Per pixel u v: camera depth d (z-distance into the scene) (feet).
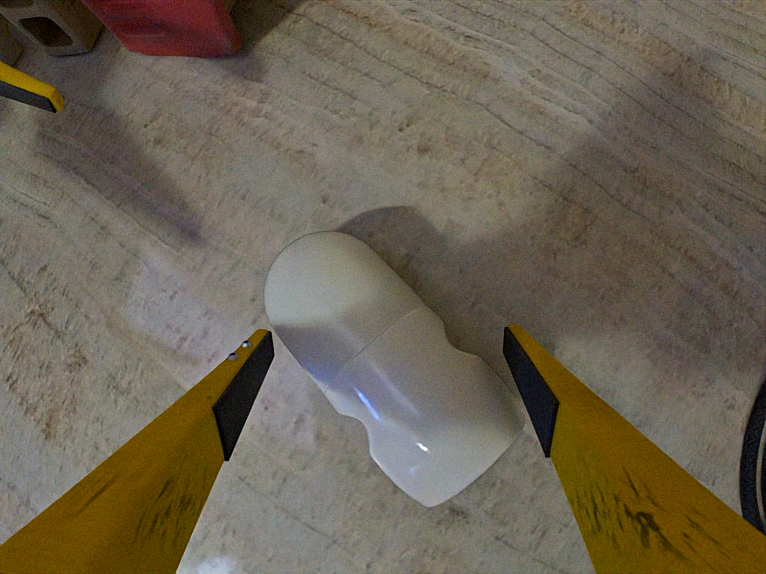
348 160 0.584
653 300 0.512
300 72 0.620
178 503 0.236
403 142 0.582
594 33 0.593
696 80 0.565
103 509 0.188
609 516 0.202
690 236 0.522
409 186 0.569
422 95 0.594
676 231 0.526
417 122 0.586
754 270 0.504
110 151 0.628
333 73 0.614
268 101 0.615
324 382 0.418
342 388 0.403
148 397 0.547
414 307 0.424
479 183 0.562
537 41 0.597
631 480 0.201
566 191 0.549
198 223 0.587
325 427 0.521
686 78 0.567
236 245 0.576
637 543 0.171
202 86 0.633
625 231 0.532
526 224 0.546
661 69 0.573
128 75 0.657
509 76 0.589
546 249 0.538
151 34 0.581
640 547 0.167
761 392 0.461
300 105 0.608
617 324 0.512
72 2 0.593
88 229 0.605
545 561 0.465
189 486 0.253
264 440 0.524
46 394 0.562
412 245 0.554
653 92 0.566
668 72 0.571
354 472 0.508
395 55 0.611
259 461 0.520
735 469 0.457
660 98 0.564
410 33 0.617
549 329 0.519
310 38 0.631
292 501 0.507
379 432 0.387
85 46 0.657
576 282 0.526
